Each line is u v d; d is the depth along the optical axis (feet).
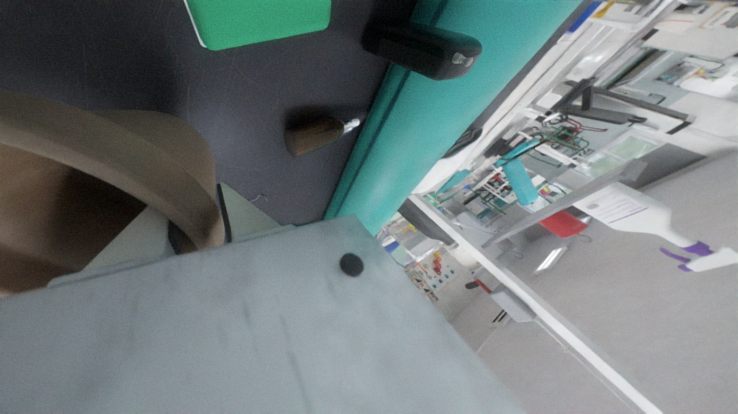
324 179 1.186
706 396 4.393
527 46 0.623
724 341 5.038
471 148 1.752
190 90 0.524
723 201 9.744
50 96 0.412
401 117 0.806
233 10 0.390
